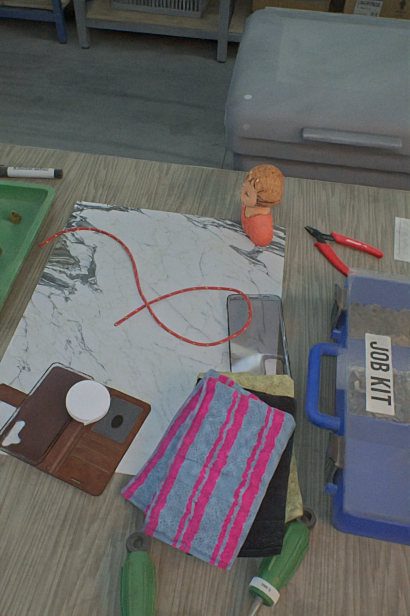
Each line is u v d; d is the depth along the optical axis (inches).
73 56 116.14
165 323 29.63
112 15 113.53
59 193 36.76
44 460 24.28
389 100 39.72
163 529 21.75
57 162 39.02
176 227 34.72
